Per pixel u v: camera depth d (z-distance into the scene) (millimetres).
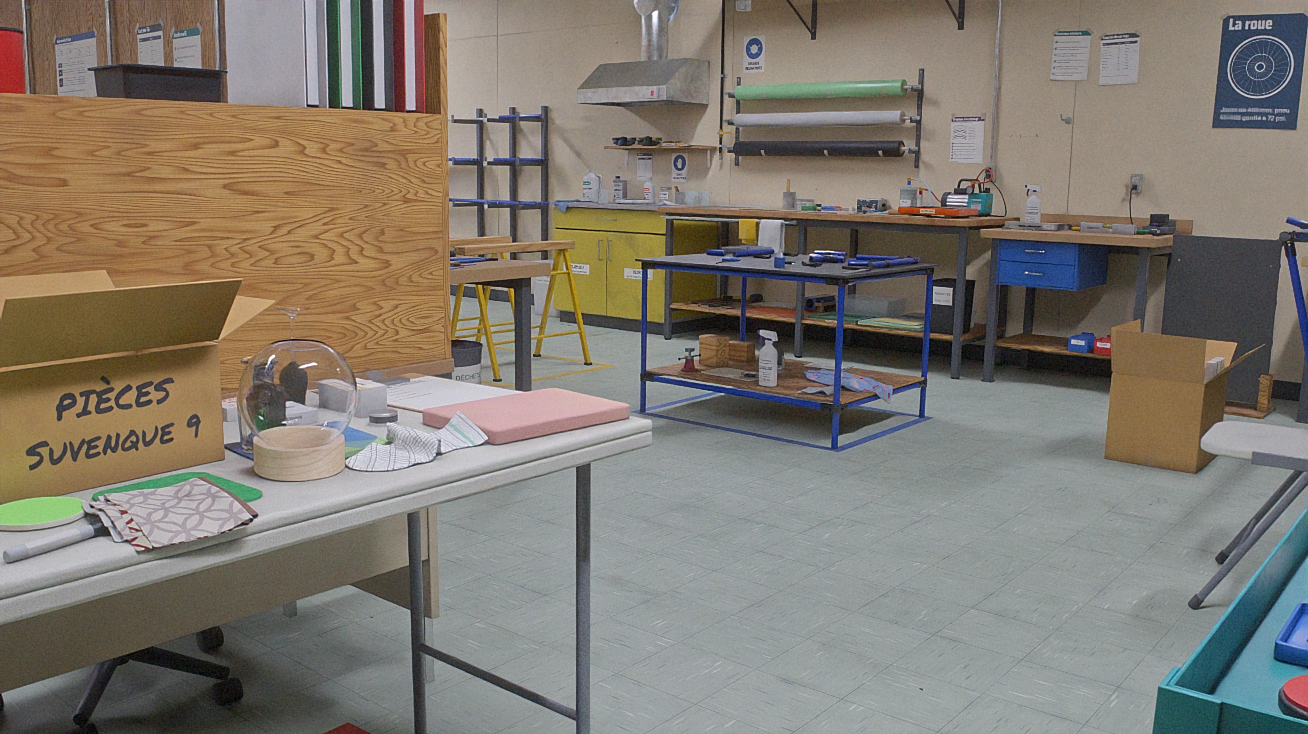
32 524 1180
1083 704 2391
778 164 7659
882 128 7119
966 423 5140
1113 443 4482
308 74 2004
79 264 1707
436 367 2286
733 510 3770
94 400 1333
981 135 6698
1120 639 2734
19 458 1267
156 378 1395
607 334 7782
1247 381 5432
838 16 7215
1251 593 794
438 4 9686
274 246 1969
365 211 2109
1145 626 2814
